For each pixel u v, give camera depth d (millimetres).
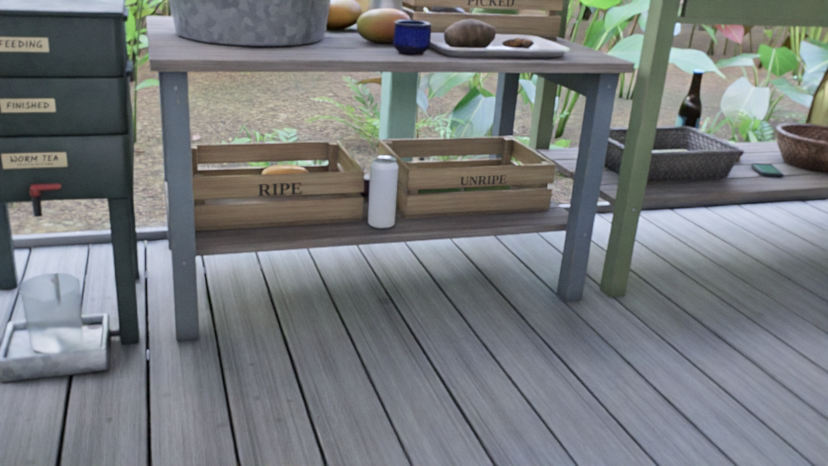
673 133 2371
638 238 2430
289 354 1691
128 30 3303
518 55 1695
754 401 1611
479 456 1388
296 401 1508
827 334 1921
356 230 1817
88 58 1410
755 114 4145
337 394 1539
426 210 1912
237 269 2038
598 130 1814
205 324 1762
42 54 1384
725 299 2059
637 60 3916
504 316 1889
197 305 1666
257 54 1538
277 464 1334
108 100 1447
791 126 2466
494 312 1906
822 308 2045
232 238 1727
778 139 2386
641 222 2566
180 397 1496
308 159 2042
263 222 1790
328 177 1798
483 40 1669
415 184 1875
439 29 1882
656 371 1697
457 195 1923
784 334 1896
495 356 1713
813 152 2276
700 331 1882
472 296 1979
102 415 1429
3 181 1444
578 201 1886
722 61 4499
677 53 3942
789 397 1634
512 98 2271
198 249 1672
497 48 1669
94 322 1667
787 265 2303
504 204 1976
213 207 1739
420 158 3713
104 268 1994
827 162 2277
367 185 2011
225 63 1469
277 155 2011
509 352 1732
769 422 1544
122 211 1544
